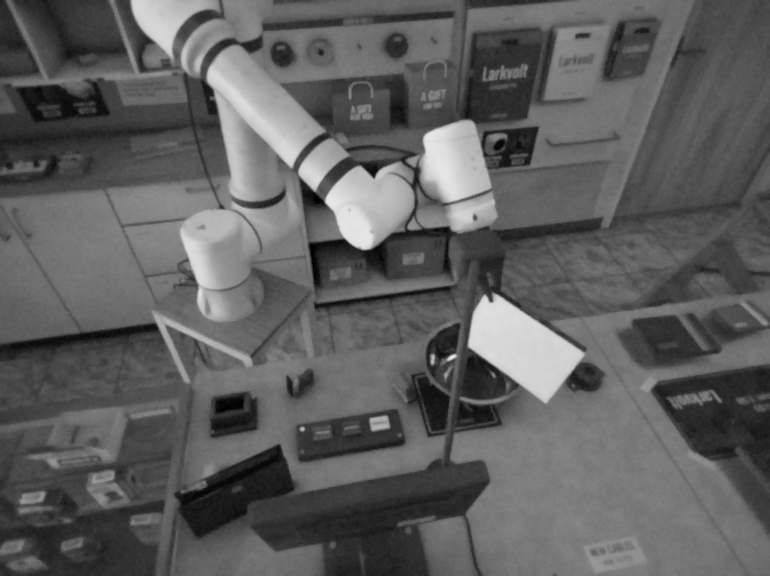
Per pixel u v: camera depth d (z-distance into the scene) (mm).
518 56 2217
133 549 1334
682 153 2947
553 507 980
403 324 2571
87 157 2000
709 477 1022
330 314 2630
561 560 912
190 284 1605
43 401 2267
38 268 2145
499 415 1129
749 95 2762
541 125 2540
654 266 2868
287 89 2206
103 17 1911
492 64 2220
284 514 658
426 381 1198
